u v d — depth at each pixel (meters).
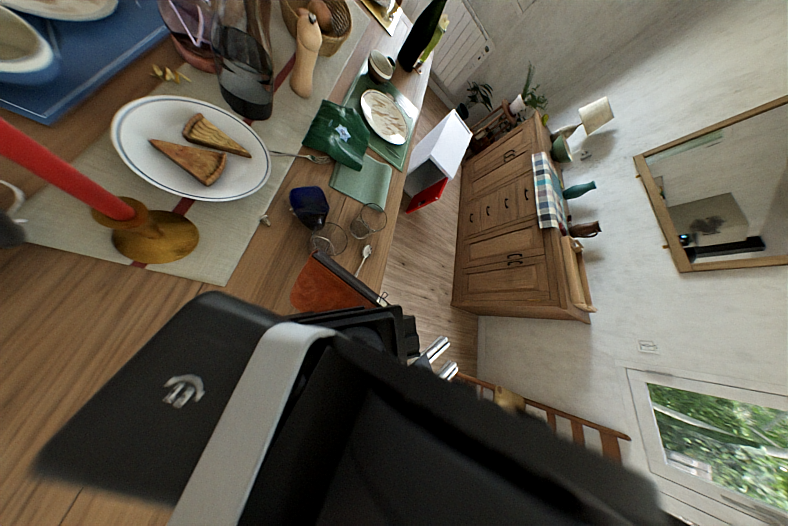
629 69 1.704
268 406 0.054
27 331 0.234
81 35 0.307
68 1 0.302
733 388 0.872
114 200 0.204
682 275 1.092
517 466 0.050
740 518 0.773
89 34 0.312
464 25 1.840
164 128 0.325
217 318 0.067
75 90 0.292
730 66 1.230
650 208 1.290
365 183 0.580
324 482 0.056
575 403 1.246
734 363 0.890
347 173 0.550
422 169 1.836
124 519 0.246
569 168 1.815
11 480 0.212
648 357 1.085
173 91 0.363
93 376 0.254
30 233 0.248
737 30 1.262
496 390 1.245
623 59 1.776
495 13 1.804
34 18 0.283
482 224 1.829
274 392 0.055
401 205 1.689
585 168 1.703
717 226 1.049
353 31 0.696
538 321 1.573
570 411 1.251
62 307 0.251
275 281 0.396
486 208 1.818
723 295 0.972
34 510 0.216
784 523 0.712
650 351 1.081
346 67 0.640
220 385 0.061
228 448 0.051
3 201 0.243
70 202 0.271
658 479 0.936
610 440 1.066
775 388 0.805
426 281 1.675
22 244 0.244
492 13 1.807
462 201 2.215
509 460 0.052
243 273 0.368
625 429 1.061
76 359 0.249
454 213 2.153
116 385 0.053
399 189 0.667
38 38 0.248
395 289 1.463
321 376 0.064
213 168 0.340
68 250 0.262
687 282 1.070
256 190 0.376
